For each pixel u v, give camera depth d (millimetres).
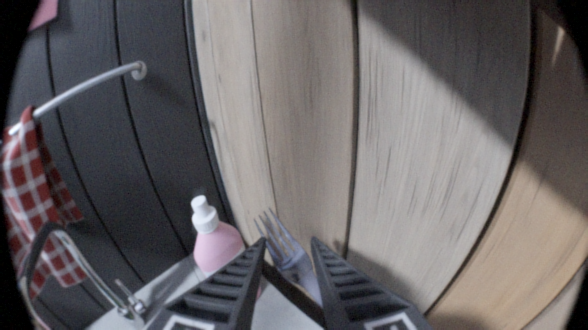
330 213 212
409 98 110
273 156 248
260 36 180
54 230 87
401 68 105
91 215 195
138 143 282
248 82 226
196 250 212
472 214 98
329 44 134
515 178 67
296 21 144
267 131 236
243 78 231
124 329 196
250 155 293
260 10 164
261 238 143
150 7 198
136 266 284
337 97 150
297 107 186
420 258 145
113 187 232
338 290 75
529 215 61
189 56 301
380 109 128
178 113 315
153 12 207
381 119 131
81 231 175
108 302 217
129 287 267
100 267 209
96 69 159
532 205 58
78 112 150
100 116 188
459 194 103
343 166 174
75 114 146
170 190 336
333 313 67
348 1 108
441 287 134
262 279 345
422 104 104
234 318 54
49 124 103
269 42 175
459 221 108
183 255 385
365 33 111
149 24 210
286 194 261
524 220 64
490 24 50
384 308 66
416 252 146
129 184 259
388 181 146
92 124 178
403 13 87
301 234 275
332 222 215
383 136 135
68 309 121
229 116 297
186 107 326
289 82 180
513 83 53
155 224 317
